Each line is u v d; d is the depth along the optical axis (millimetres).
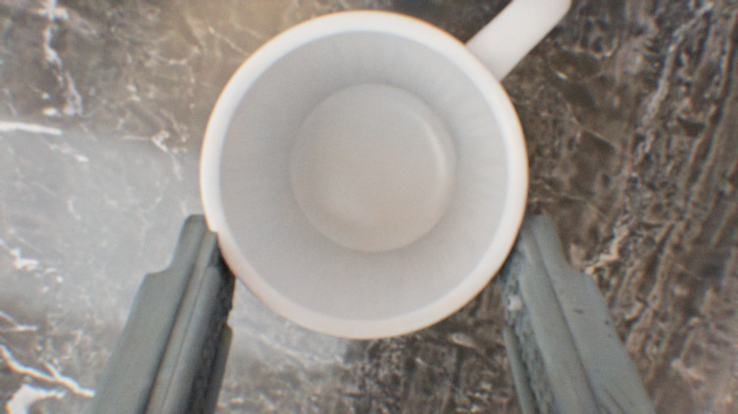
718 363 260
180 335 115
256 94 149
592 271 257
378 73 205
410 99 240
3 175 263
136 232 263
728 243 254
